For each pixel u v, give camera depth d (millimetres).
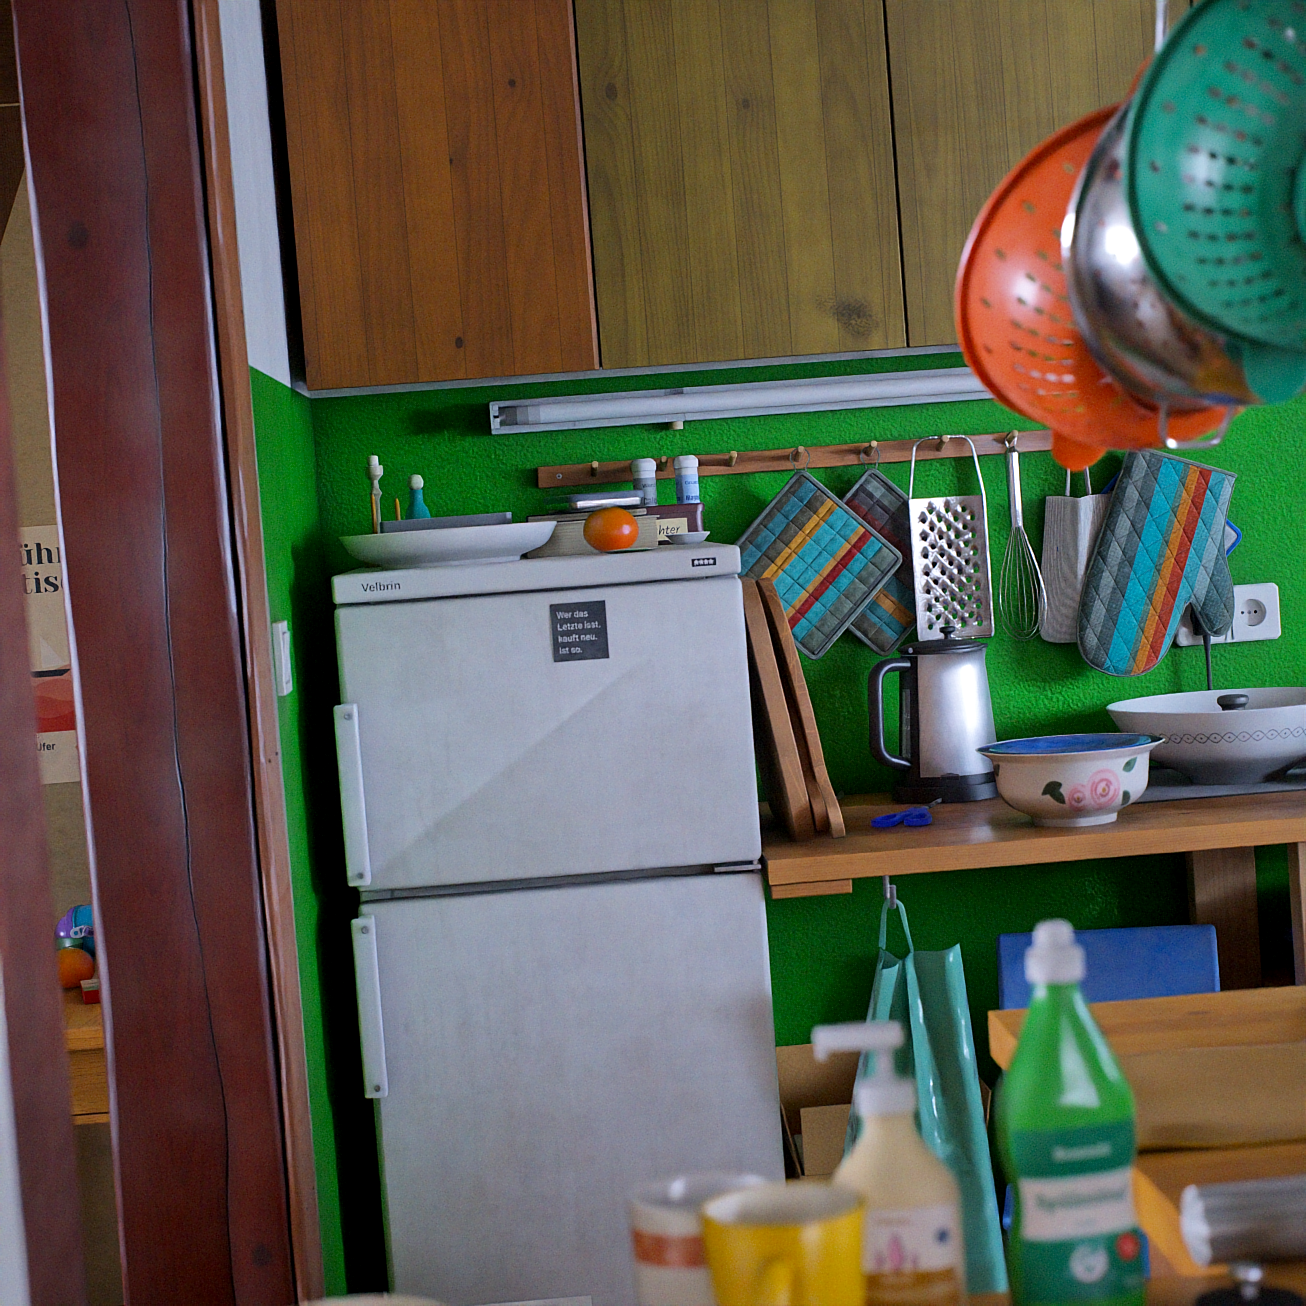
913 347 3519
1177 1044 2240
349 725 3174
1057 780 3288
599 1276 3254
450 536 3236
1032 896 3886
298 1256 2848
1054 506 3829
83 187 2781
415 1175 3237
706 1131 3251
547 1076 3238
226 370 2800
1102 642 3798
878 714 3675
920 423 3844
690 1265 1469
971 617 3861
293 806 3063
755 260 3486
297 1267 2849
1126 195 1721
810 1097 3827
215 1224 2842
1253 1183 1623
